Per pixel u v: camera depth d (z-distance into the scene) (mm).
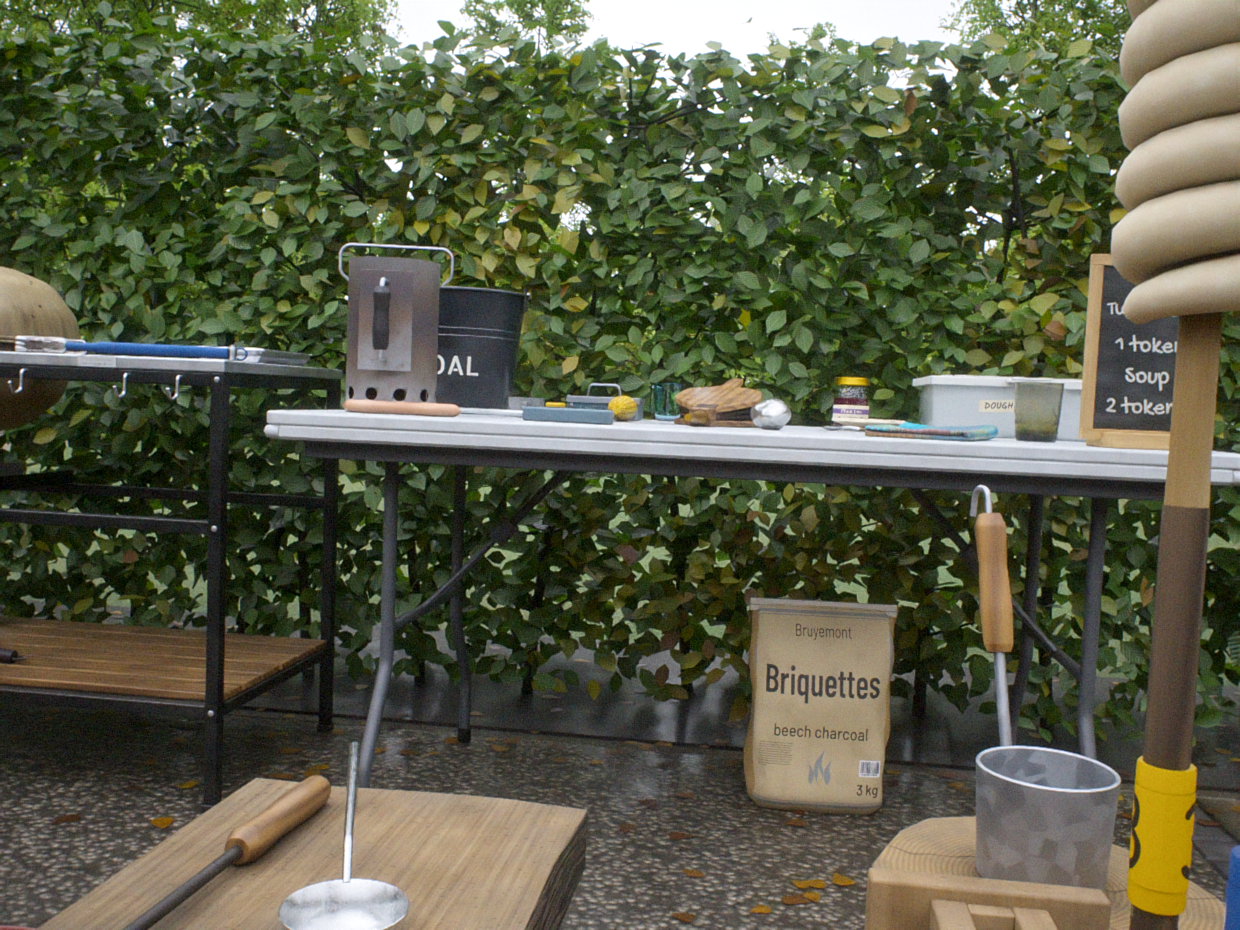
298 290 2700
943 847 885
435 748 2461
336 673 3049
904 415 2594
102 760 2294
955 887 671
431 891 796
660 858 1920
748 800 2219
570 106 2589
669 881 1830
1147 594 2474
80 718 2569
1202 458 375
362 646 2832
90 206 3325
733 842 2004
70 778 2184
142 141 2905
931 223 2601
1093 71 2397
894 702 2990
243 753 2374
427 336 1970
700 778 2337
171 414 2740
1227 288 352
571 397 2275
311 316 2725
